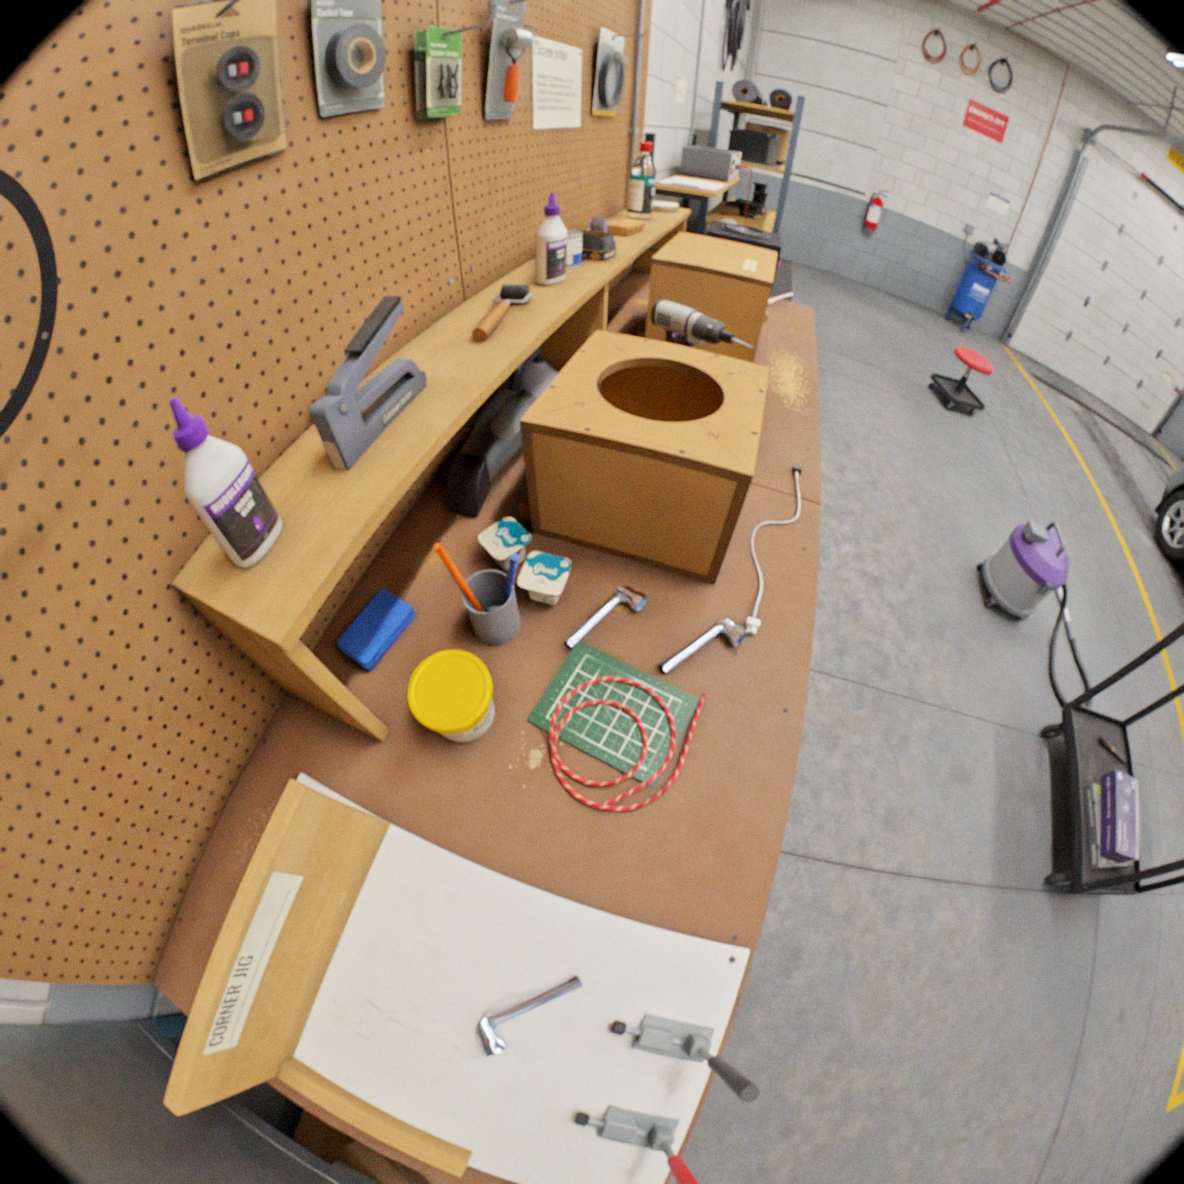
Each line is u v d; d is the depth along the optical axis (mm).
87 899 249
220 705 459
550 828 512
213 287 294
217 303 307
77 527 243
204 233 254
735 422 593
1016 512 2190
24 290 123
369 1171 523
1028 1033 768
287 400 448
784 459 898
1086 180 2051
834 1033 908
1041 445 2727
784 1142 712
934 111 2459
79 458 228
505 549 674
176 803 394
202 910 395
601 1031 371
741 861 492
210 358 327
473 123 494
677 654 628
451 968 402
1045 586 1473
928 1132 641
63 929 207
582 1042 363
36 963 157
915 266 3987
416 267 559
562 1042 362
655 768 554
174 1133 149
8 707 187
